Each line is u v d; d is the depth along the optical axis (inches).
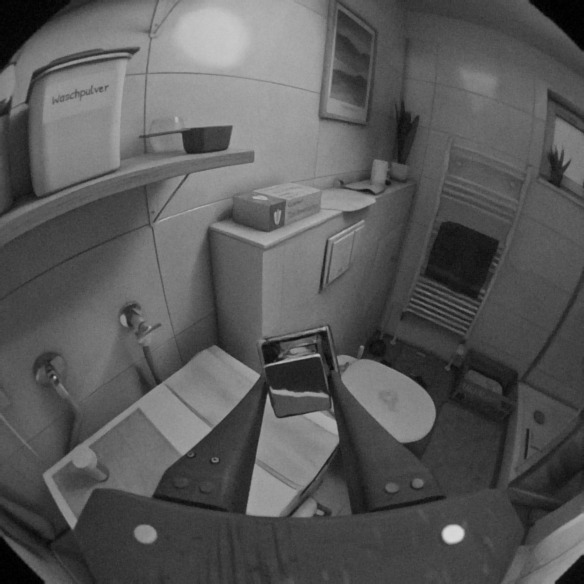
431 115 47.78
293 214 25.27
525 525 30.35
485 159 45.64
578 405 48.56
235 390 23.27
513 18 13.29
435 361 73.37
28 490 11.67
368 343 79.44
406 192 53.26
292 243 24.92
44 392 14.43
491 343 63.26
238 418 4.25
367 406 41.16
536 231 45.03
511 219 47.99
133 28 8.66
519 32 17.77
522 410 52.60
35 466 13.23
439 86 42.68
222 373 24.49
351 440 3.73
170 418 20.79
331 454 21.19
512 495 36.73
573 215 36.84
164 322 24.23
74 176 8.08
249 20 15.07
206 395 23.08
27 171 8.92
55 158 6.84
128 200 16.58
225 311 28.94
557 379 52.56
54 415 15.51
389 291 76.15
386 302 78.31
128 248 18.24
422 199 59.21
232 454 3.30
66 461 14.61
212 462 3.07
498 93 35.31
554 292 46.95
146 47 10.71
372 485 2.71
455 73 38.58
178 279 23.86
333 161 37.62
